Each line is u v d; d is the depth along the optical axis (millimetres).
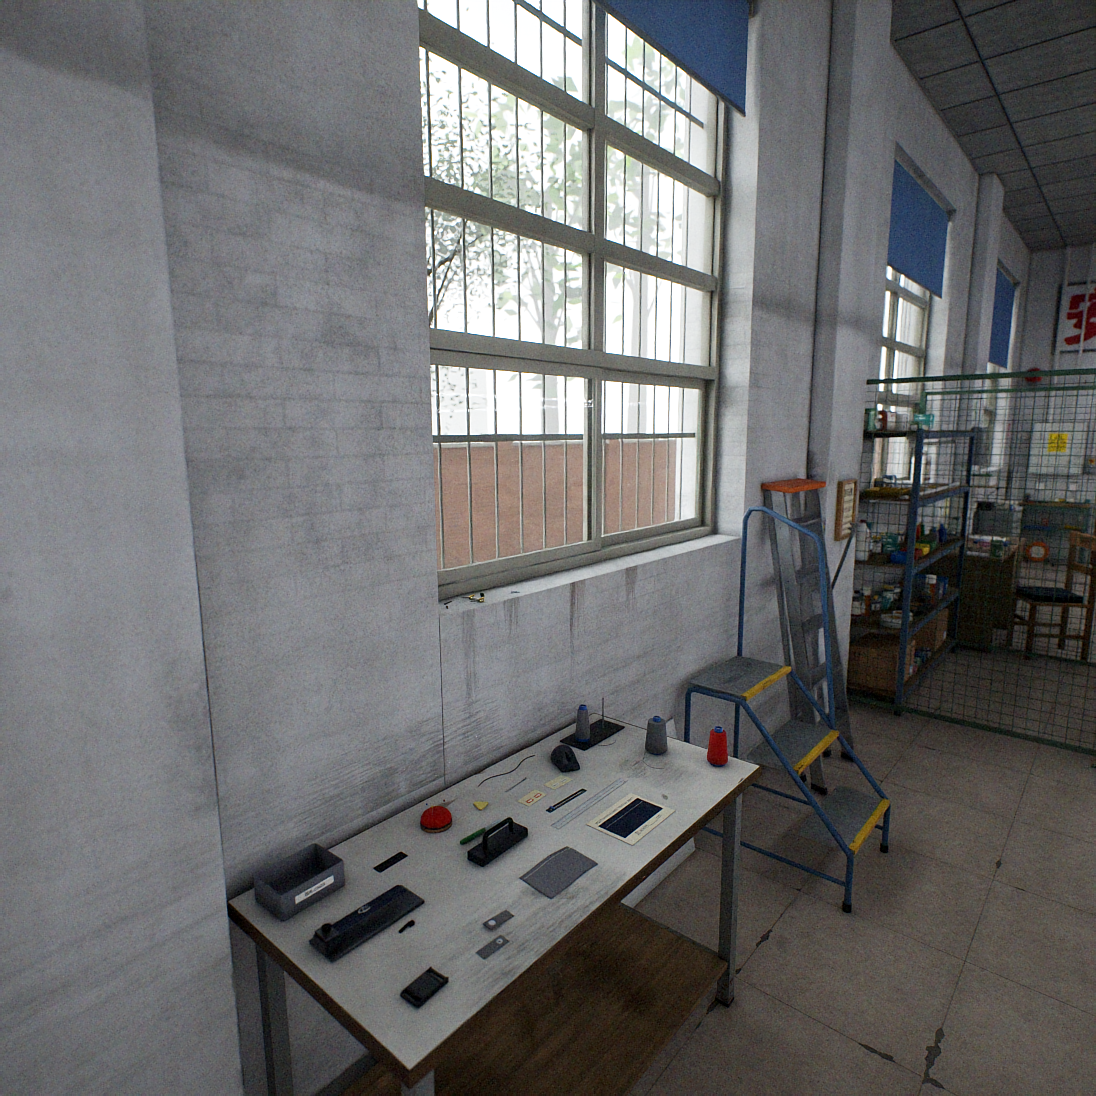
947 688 4758
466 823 1748
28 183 1018
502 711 2108
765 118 3019
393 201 1632
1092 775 3551
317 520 1566
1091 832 3049
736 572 3264
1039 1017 2092
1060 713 4327
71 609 1114
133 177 1119
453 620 1916
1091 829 3072
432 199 1914
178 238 1288
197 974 1336
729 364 3210
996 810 3230
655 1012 1925
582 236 2415
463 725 1987
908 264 5070
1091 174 6313
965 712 4352
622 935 2220
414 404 1739
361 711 1712
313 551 1567
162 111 1247
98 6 1060
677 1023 1889
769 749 2805
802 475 3772
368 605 1695
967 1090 1862
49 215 1040
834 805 2833
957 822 3133
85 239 1078
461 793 1894
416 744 1859
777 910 2566
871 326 4408
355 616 1670
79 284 1078
